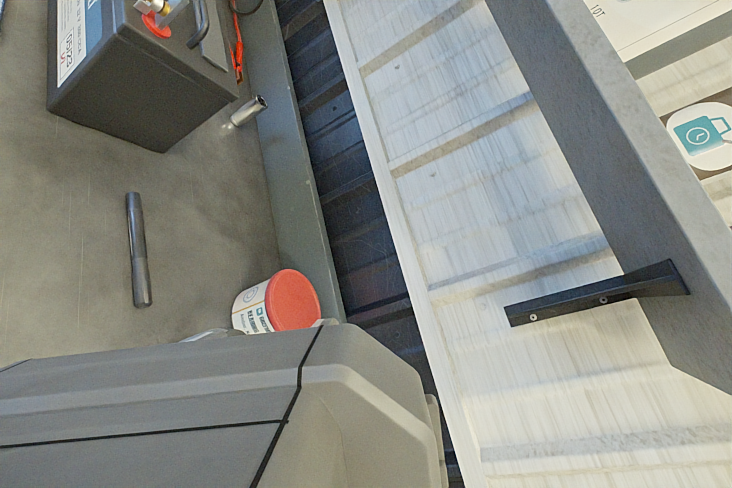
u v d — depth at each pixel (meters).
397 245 0.518
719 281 0.195
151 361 0.072
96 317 0.326
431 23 0.564
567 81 0.298
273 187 0.644
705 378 0.267
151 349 0.080
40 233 0.312
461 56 0.542
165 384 0.060
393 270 0.537
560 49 0.283
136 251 0.371
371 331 0.538
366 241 0.571
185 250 0.440
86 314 0.320
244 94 0.700
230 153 0.591
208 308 0.439
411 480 0.059
